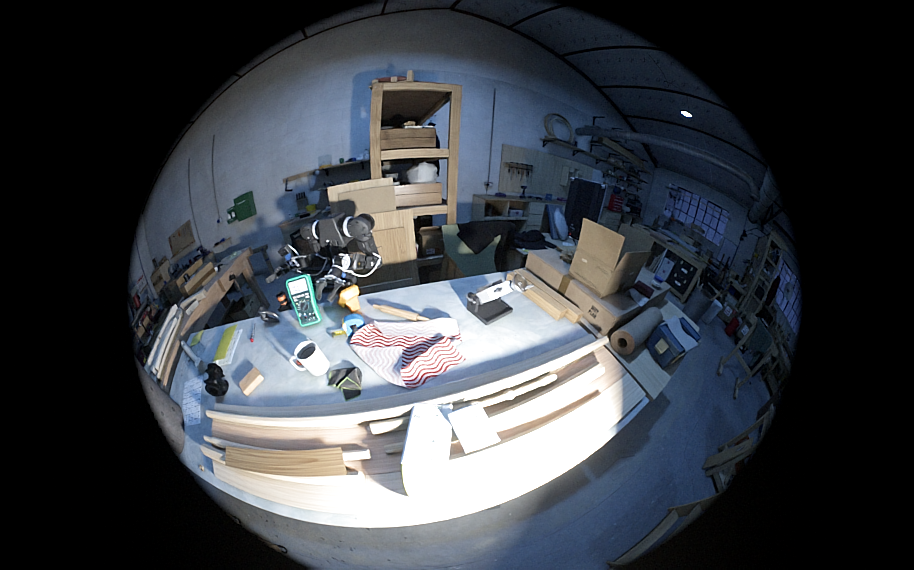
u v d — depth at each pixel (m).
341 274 0.748
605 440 0.368
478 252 1.628
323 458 0.269
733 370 1.004
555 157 3.240
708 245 3.247
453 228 1.540
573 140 3.043
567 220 2.105
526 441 0.353
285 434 0.302
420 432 0.362
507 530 0.500
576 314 0.737
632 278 0.762
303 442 0.304
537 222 3.650
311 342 0.512
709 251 3.061
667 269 2.666
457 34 0.896
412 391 0.487
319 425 0.346
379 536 0.390
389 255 1.412
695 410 0.876
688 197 3.427
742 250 1.887
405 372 0.553
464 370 0.585
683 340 0.510
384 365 0.573
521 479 0.296
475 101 2.145
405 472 0.274
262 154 1.432
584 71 1.580
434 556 0.305
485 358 0.624
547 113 2.514
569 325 0.755
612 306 0.693
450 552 0.347
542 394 0.452
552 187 3.714
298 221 2.147
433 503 0.245
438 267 1.938
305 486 0.201
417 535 0.453
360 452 0.312
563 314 0.773
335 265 0.726
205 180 0.906
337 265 0.747
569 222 2.087
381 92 0.696
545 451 0.352
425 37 0.870
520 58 1.477
